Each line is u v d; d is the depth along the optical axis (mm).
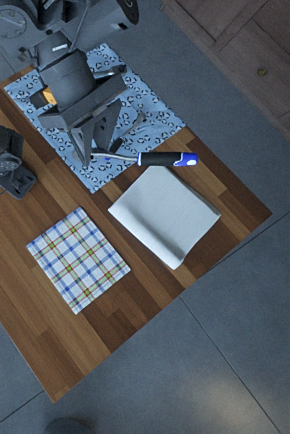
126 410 1302
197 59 1851
